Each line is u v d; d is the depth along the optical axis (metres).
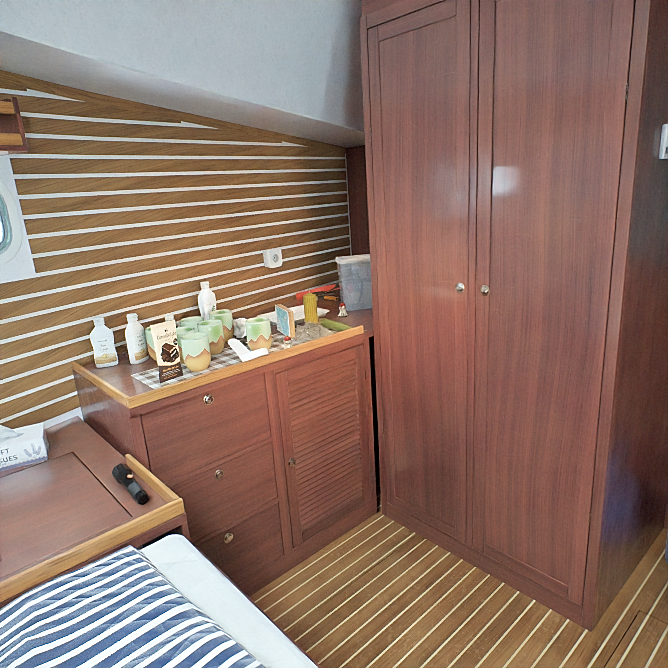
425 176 1.590
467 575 1.777
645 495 1.689
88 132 1.662
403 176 1.653
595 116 1.200
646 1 1.073
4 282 1.497
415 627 1.583
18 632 0.782
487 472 1.681
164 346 1.488
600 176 1.217
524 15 1.264
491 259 1.488
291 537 1.833
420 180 1.608
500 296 1.494
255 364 1.585
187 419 1.472
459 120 1.455
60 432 1.604
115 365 1.705
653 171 1.244
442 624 1.587
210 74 1.585
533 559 1.626
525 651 1.479
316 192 2.561
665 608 1.592
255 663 0.713
